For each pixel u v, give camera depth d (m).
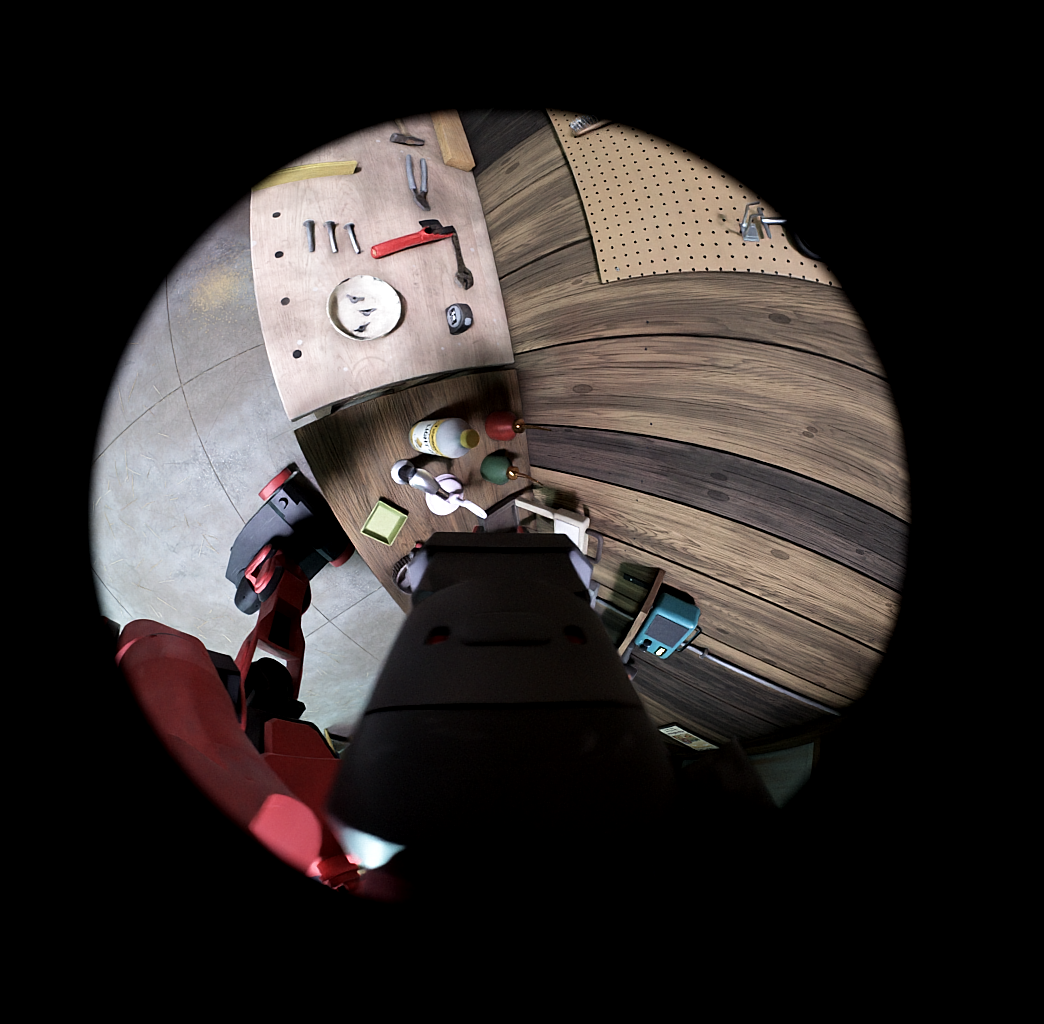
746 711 0.397
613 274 0.262
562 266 0.324
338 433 0.361
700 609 0.502
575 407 0.547
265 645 0.324
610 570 0.742
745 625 0.381
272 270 0.130
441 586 0.093
